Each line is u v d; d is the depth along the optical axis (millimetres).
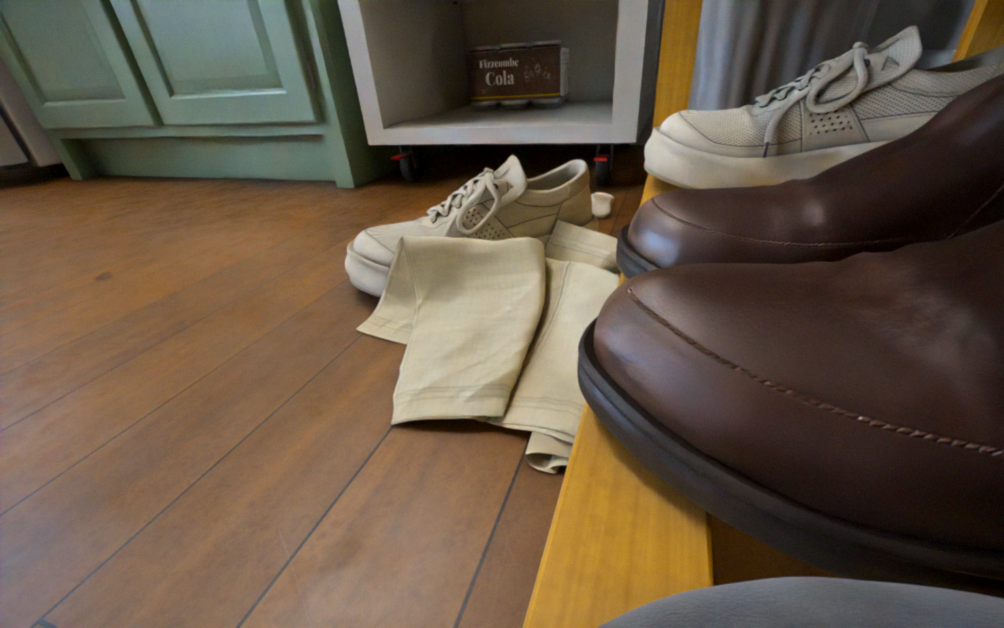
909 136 180
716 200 194
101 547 202
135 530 209
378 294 384
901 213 160
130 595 182
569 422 236
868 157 183
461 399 259
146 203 800
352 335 353
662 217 198
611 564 103
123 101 860
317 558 191
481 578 180
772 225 177
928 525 88
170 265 515
